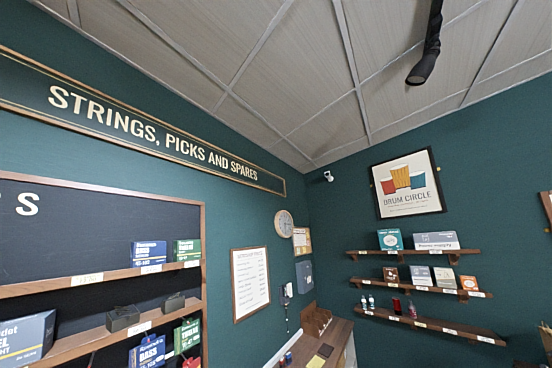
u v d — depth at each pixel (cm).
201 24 59.9
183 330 60.4
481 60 79.7
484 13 61.6
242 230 110.0
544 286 85.9
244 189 118.1
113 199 58.3
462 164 110.7
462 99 104.2
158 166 74.2
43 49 51.3
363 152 159.7
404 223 133.1
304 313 154.5
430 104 107.0
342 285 167.9
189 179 85.4
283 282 137.6
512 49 75.3
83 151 55.3
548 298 84.8
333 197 180.8
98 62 62.3
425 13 60.9
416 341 123.1
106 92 62.9
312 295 176.7
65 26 56.3
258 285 112.0
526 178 91.8
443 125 118.6
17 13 48.1
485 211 102.4
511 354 92.1
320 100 98.8
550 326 83.9
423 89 95.0
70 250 48.4
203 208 86.4
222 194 101.4
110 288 54.0
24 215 42.9
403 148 136.0
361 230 157.5
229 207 104.2
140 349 49.0
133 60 69.6
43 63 50.9
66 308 46.0
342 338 132.1
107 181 59.2
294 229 165.4
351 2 56.8
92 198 54.0
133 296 58.4
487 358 98.3
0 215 40.1
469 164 108.4
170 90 84.6
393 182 139.5
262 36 64.9
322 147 152.2
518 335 90.8
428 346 118.1
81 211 51.5
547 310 84.8
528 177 91.3
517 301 91.8
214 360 79.8
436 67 82.2
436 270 111.2
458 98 103.2
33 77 48.1
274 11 58.0
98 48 62.9
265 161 146.1
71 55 56.4
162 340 53.8
